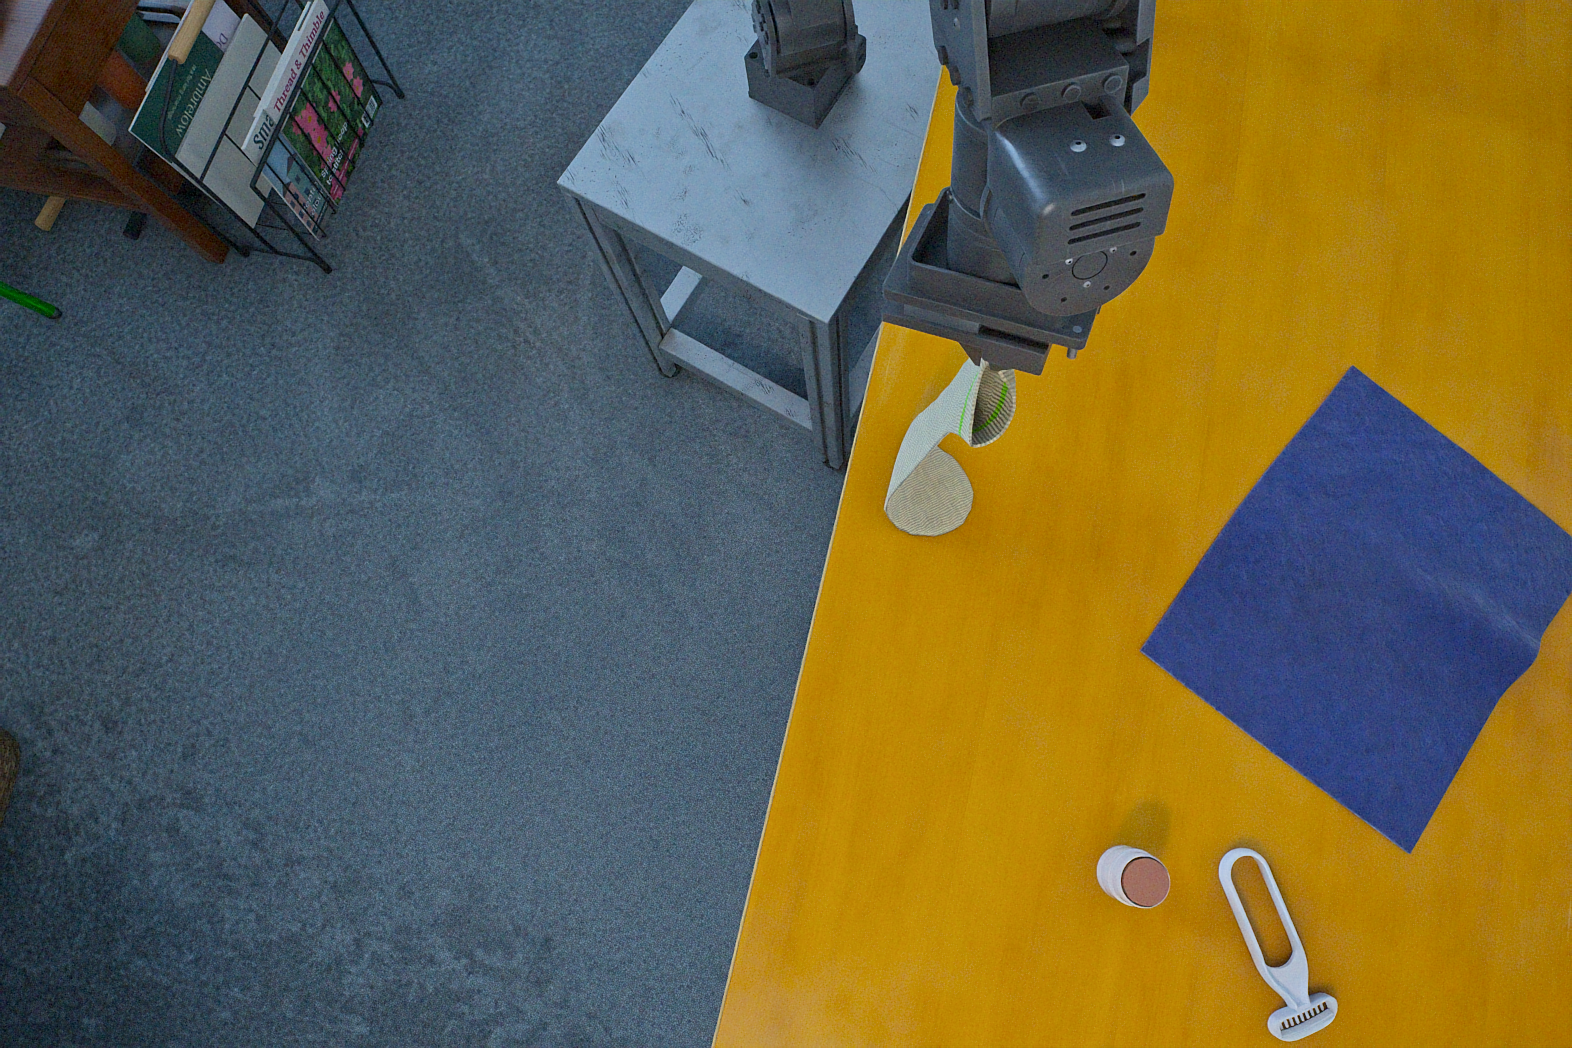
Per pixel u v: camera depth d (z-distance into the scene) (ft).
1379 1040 2.108
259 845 4.575
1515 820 2.228
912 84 3.562
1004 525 2.455
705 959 4.406
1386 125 2.746
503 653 4.806
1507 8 2.856
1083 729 2.316
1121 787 2.278
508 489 5.032
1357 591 2.377
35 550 5.002
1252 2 2.871
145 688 4.791
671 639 4.807
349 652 4.822
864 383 4.657
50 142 4.954
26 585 4.951
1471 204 2.672
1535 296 2.592
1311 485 2.452
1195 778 2.279
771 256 3.384
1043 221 1.171
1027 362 1.638
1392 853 2.218
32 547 5.007
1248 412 2.520
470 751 4.681
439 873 4.529
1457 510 2.426
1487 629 2.300
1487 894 2.185
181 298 5.385
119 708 4.766
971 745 2.313
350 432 5.138
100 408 5.215
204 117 4.882
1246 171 2.712
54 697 4.786
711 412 5.119
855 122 3.523
